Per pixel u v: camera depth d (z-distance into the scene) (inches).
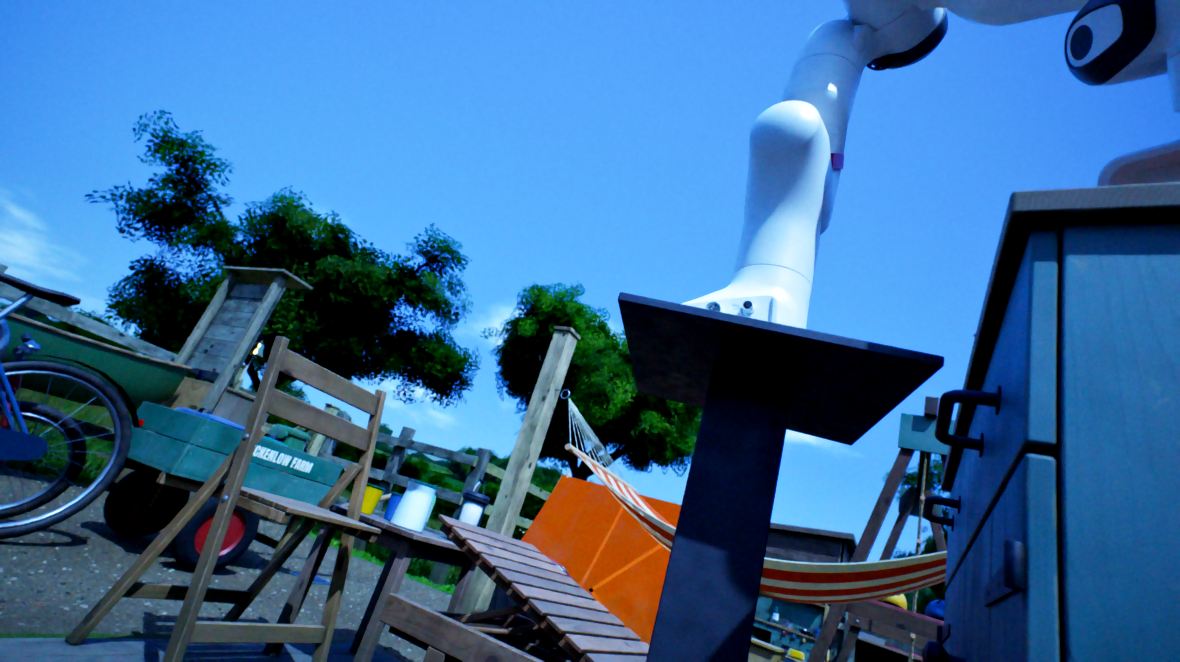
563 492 204.55
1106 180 22.78
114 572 88.75
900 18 35.15
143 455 106.71
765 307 29.05
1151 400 13.96
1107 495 13.50
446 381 726.54
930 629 129.10
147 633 67.85
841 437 33.75
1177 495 13.05
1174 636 12.15
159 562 103.30
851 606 136.90
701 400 35.48
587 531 188.34
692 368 30.98
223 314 188.71
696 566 25.33
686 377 32.55
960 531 30.95
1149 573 12.68
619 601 160.86
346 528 68.42
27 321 135.52
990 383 23.00
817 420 32.38
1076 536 13.40
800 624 298.26
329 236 749.11
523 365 864.65
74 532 107.13
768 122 31.40
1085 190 16.25
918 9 34.91
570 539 187.27
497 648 54.99
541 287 831.84
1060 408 14.67
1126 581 12.76
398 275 732.16
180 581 94.77
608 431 911.40
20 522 88.07
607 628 65.56
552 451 908.45
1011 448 16.53
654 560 170.08
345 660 79.51
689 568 25.34
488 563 60.90
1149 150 21.70
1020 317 17.11
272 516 56.89
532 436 114.20
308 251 738.49
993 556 18.49
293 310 703.66
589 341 822.70
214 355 180.02
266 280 192.98
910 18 35.16
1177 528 12.82
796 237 31.07
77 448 99.92
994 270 19.37
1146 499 13.21
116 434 98.04
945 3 32.48
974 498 25.24
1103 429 14.07
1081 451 14.04
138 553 105.36
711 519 26.01
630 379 866.31
